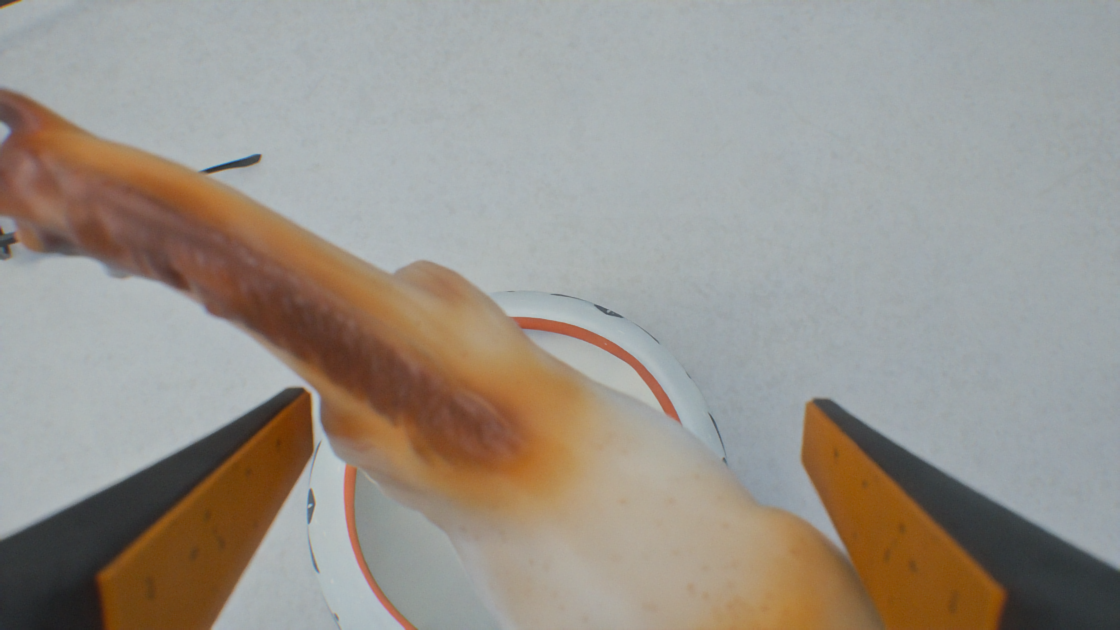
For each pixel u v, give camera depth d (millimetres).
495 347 144
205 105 529
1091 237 530
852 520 132
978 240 526
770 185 531
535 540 139
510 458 137
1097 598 86
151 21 545
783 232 522
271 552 455
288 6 552
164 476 111
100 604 88
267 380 481
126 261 123
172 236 119
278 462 139
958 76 560
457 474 138
